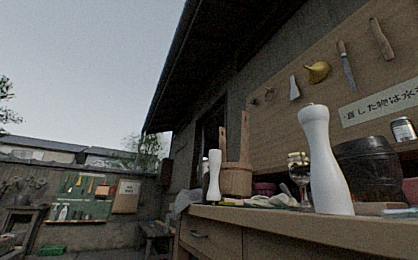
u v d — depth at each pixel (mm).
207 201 622
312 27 1065
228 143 1668
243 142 941
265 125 1194
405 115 586
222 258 478
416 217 199
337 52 847
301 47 1108
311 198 661
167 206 3149
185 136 3084
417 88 571
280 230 288
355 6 855
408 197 438
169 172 3361
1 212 2487
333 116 797
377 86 673
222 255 481
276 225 297
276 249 334
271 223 307
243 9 1562
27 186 2712
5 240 1842
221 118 3396
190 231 623
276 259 329
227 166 898
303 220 257
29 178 2753
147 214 3388
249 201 650
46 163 2860
